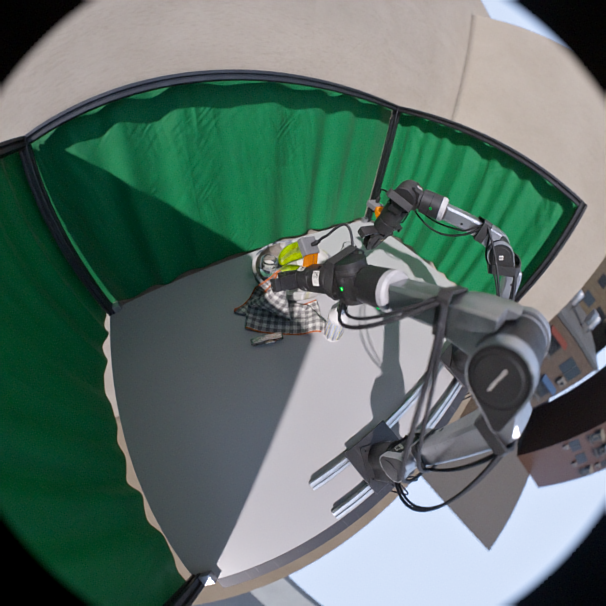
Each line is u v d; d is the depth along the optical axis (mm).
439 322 148
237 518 285
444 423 447
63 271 356
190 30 182
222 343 566
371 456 360
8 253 129
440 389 513
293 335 606
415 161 755
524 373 83
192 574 158
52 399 186
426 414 139
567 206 274
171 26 145
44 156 173
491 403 108
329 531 280
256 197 692
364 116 645
